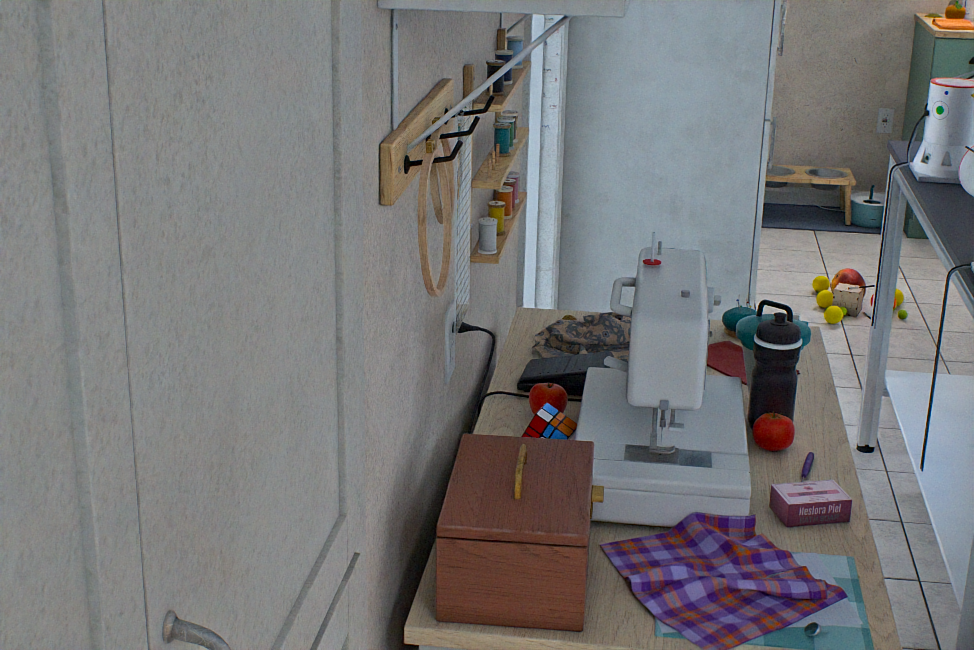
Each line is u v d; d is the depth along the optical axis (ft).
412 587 6.433
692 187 13.547
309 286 4.013
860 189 21.242
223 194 3.175
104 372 2.485
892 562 11.122
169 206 2.833
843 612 5.734
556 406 7.452
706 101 13.254
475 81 7.403
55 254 2.312
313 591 4.196
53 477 2.361
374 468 5.352
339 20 4.058
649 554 6.145
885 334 12.646
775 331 7.204
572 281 14.032
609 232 13.811
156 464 2.780
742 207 13.545
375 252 5.105
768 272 18.227
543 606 5.538
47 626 2.375
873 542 6.304
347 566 4.660
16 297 2.181
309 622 4.171
